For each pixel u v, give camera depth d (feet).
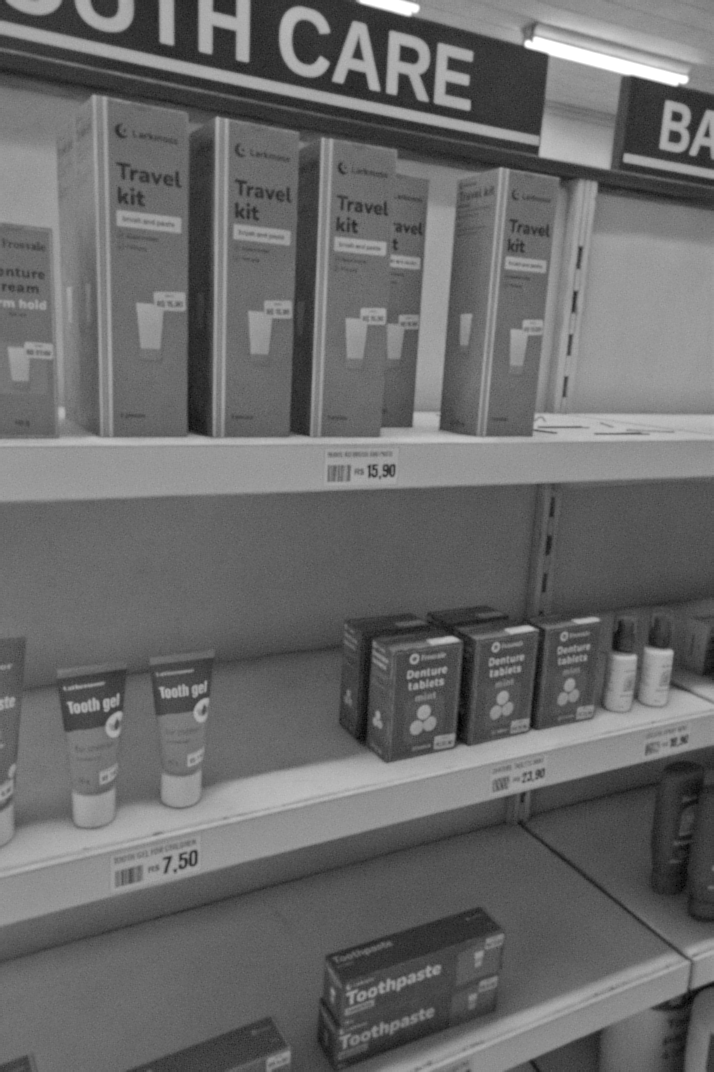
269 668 2.990
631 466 2.537
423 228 2.417
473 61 3.002
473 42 2.987
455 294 2.416
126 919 3.087
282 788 2.198
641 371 3.685
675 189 3.486
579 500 3.681
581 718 2.690
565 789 4.038
